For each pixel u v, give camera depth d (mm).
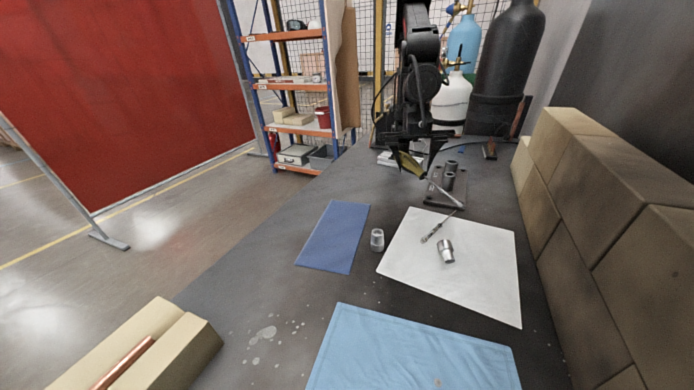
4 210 2256
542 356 321
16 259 1669
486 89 1062
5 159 3523
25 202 2369
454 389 294
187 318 326
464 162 851
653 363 199
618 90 525
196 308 408
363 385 302
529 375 303
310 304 403
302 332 364
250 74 2102
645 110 437
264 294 425
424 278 435
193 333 307
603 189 305
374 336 352
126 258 1621
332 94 1856
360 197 686
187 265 1537
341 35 1790
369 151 989
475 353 327
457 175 746
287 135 3861
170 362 279
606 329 257
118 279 1468
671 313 193
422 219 583
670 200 239
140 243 1747
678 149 358
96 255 1662
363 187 734
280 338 358
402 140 791
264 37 1849
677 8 415
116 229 1910
